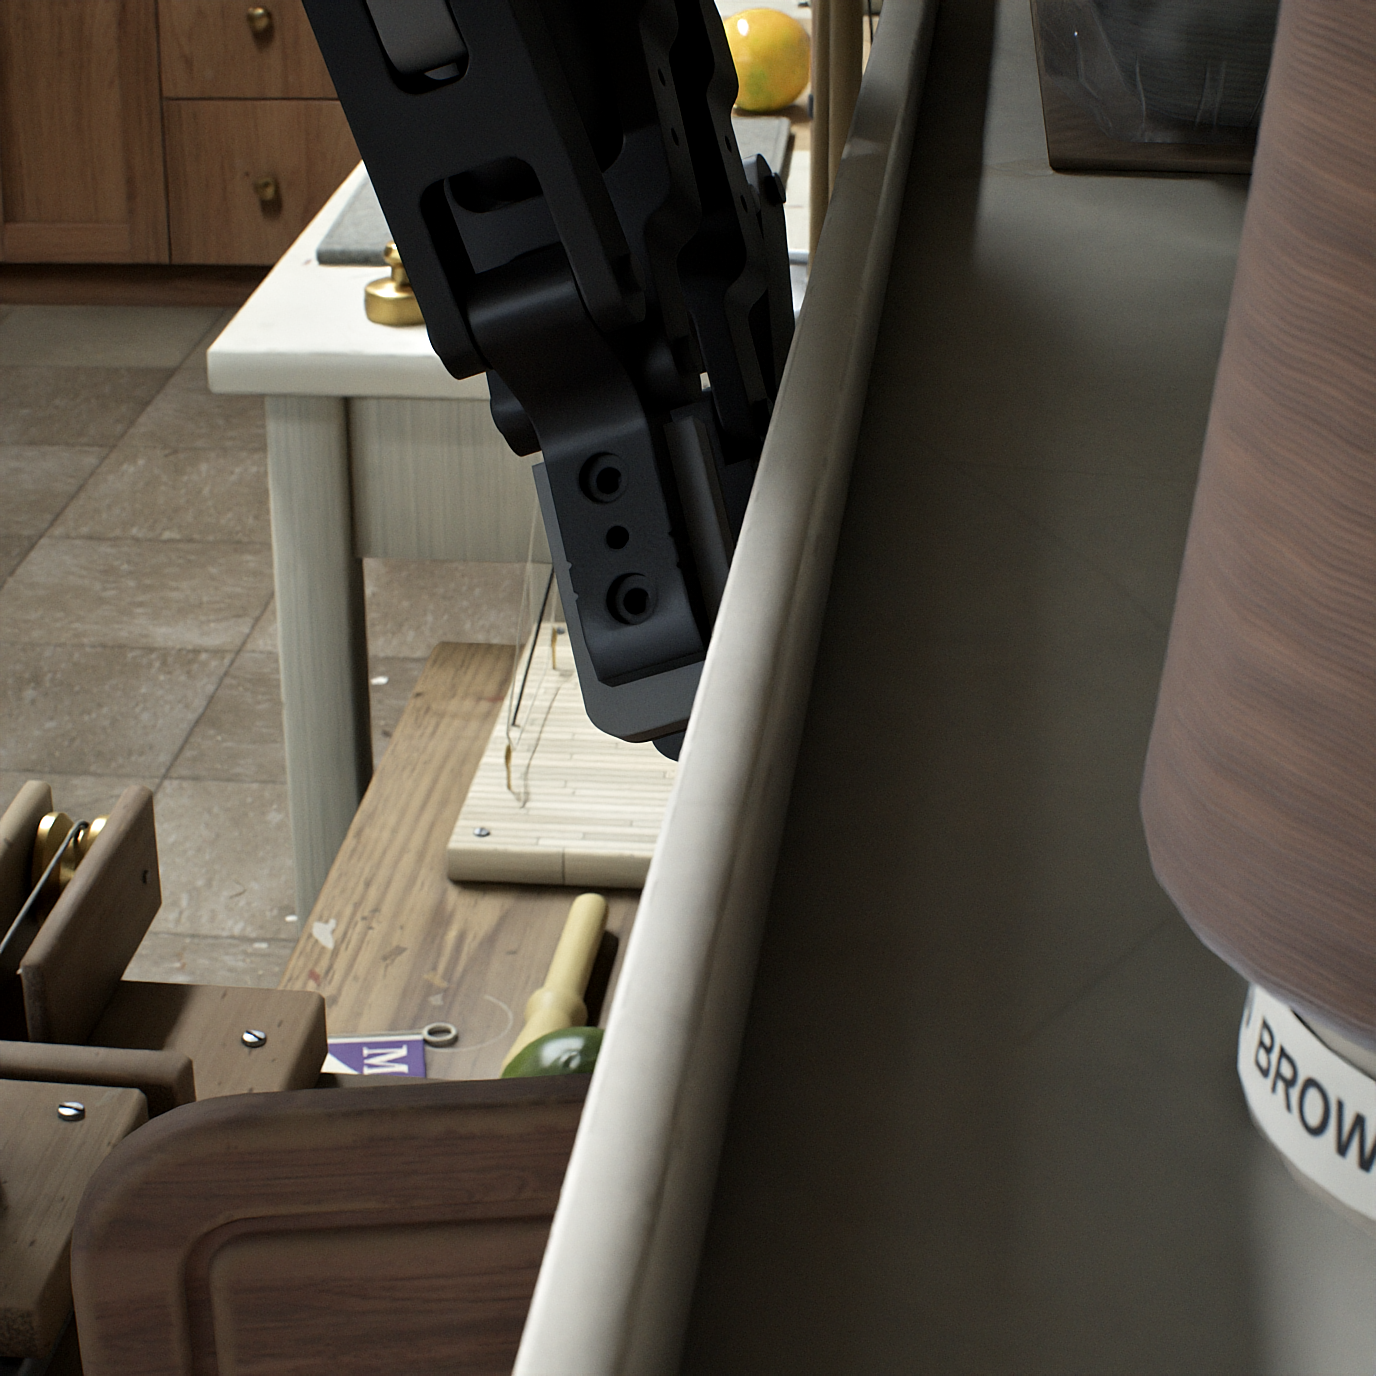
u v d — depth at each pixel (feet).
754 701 0.812
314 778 6.319
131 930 2.907
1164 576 0.993
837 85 3.123
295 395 5.915
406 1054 4.575
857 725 0.893
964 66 1.635
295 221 14.210
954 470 1.080
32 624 11.122
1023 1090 0.714
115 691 10.593
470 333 1.282
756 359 1.460
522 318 1.275
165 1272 1.091
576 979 4.657
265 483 12.396
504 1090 1.092
